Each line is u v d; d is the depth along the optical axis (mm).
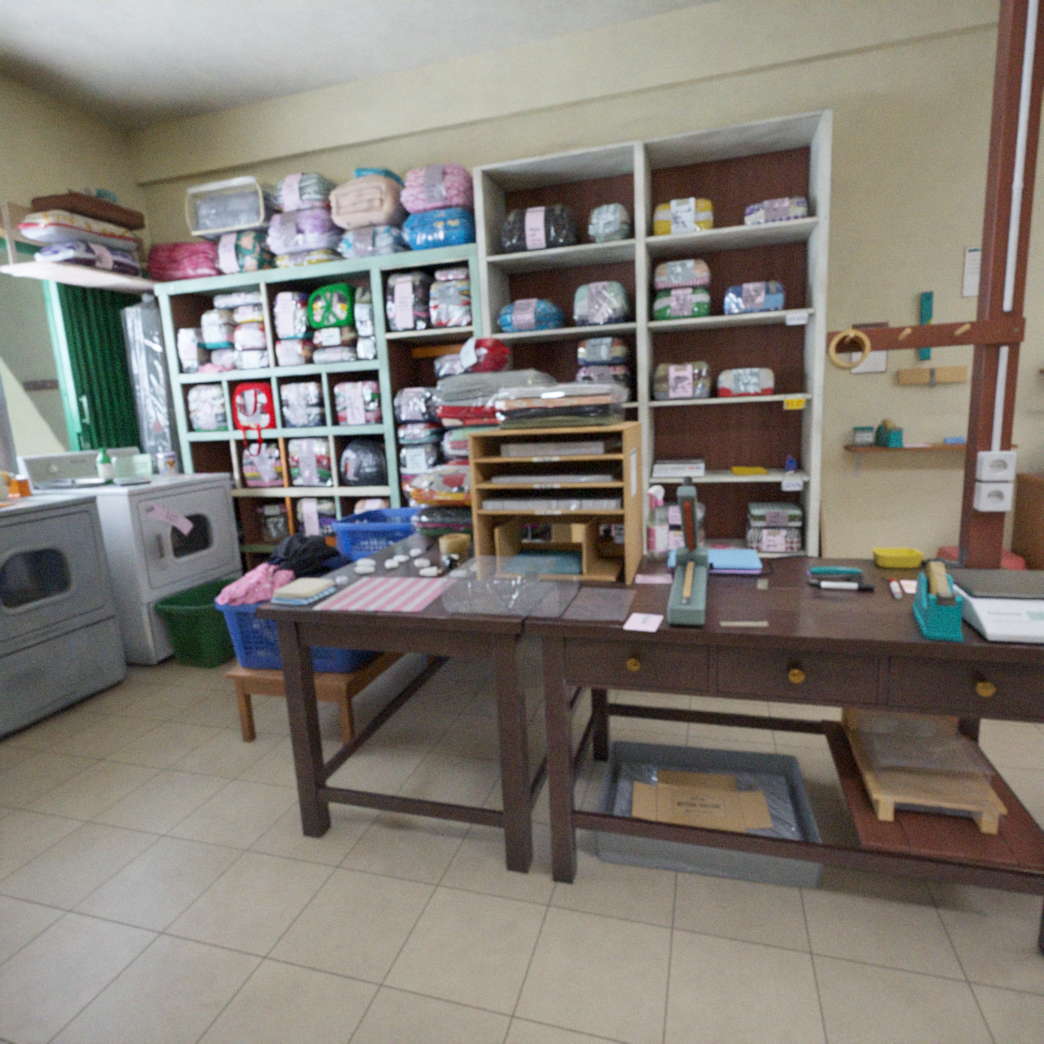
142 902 1658
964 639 1273
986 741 2207
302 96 3557
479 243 3115
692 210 2859
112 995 1392
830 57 2876
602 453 1785
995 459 1659
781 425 3217
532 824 1890
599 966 1403
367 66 3319
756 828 1746
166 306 3692
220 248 3508
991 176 1617
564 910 1563
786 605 1530
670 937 1470
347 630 1714
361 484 3578
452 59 3293
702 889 1608
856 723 1810
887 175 2912
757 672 1410
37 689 2663
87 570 2873
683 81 3027
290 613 1697
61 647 2760
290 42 3072
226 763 2310
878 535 3205
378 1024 1296
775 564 1901
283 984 1398
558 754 1584
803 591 1631
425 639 1650
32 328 4490
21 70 3197
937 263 2921
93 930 1574
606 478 1769
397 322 3309
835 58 2884
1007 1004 1272
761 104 2998
